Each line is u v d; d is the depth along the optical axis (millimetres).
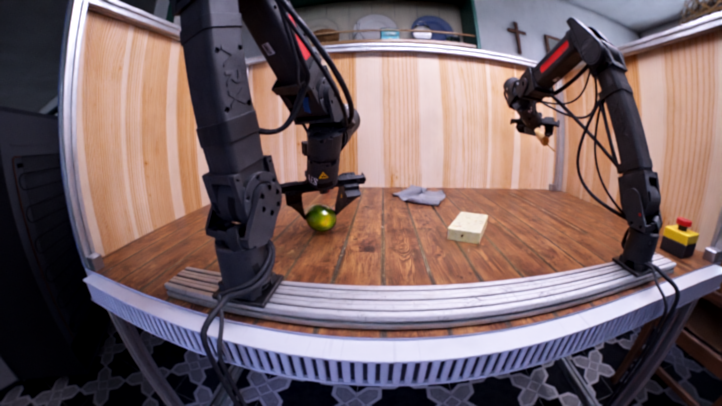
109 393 554
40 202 524
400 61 898
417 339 237
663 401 351
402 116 948
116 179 396
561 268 325
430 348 222
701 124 214
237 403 219
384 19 1307
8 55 626
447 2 1238
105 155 357
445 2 1242
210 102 206
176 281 283
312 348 227
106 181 365
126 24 324
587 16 1077
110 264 324
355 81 931
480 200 784
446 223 582
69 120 238
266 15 243
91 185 322
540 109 877
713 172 197
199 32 173
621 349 718
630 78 416
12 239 369
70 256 720
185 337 236
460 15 1261
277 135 1003
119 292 257
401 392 900
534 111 571
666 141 326
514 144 927
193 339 234
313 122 392
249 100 239
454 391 862
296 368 224
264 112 985
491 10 1226
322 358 215
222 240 259
